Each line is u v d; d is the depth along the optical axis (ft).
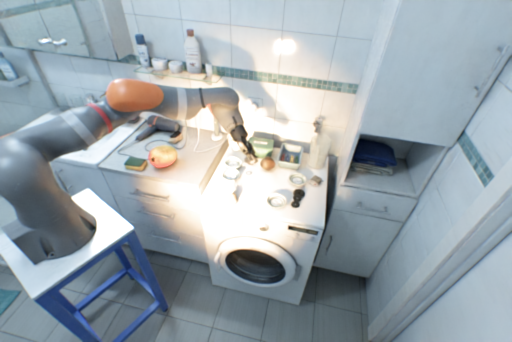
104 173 4.757
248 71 4.648
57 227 3.241
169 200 4.663
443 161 3.792
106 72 5.284
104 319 5.404
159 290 5.020
